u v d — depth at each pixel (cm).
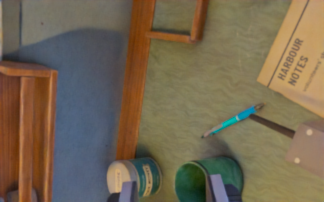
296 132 40.8
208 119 65.8
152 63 75.4
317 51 49.3
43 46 69.5
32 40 67.9
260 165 58.7
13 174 73.4
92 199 90.4
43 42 69.3
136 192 17.8
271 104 55.9
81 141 82.4
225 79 61.9
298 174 54.0
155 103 76.2
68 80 75.2
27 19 66.0
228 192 16.8
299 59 51.3
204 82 65.5
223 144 63.9
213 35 62.7
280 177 56.3
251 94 58.4
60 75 73.7
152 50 74.9
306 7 49.6
